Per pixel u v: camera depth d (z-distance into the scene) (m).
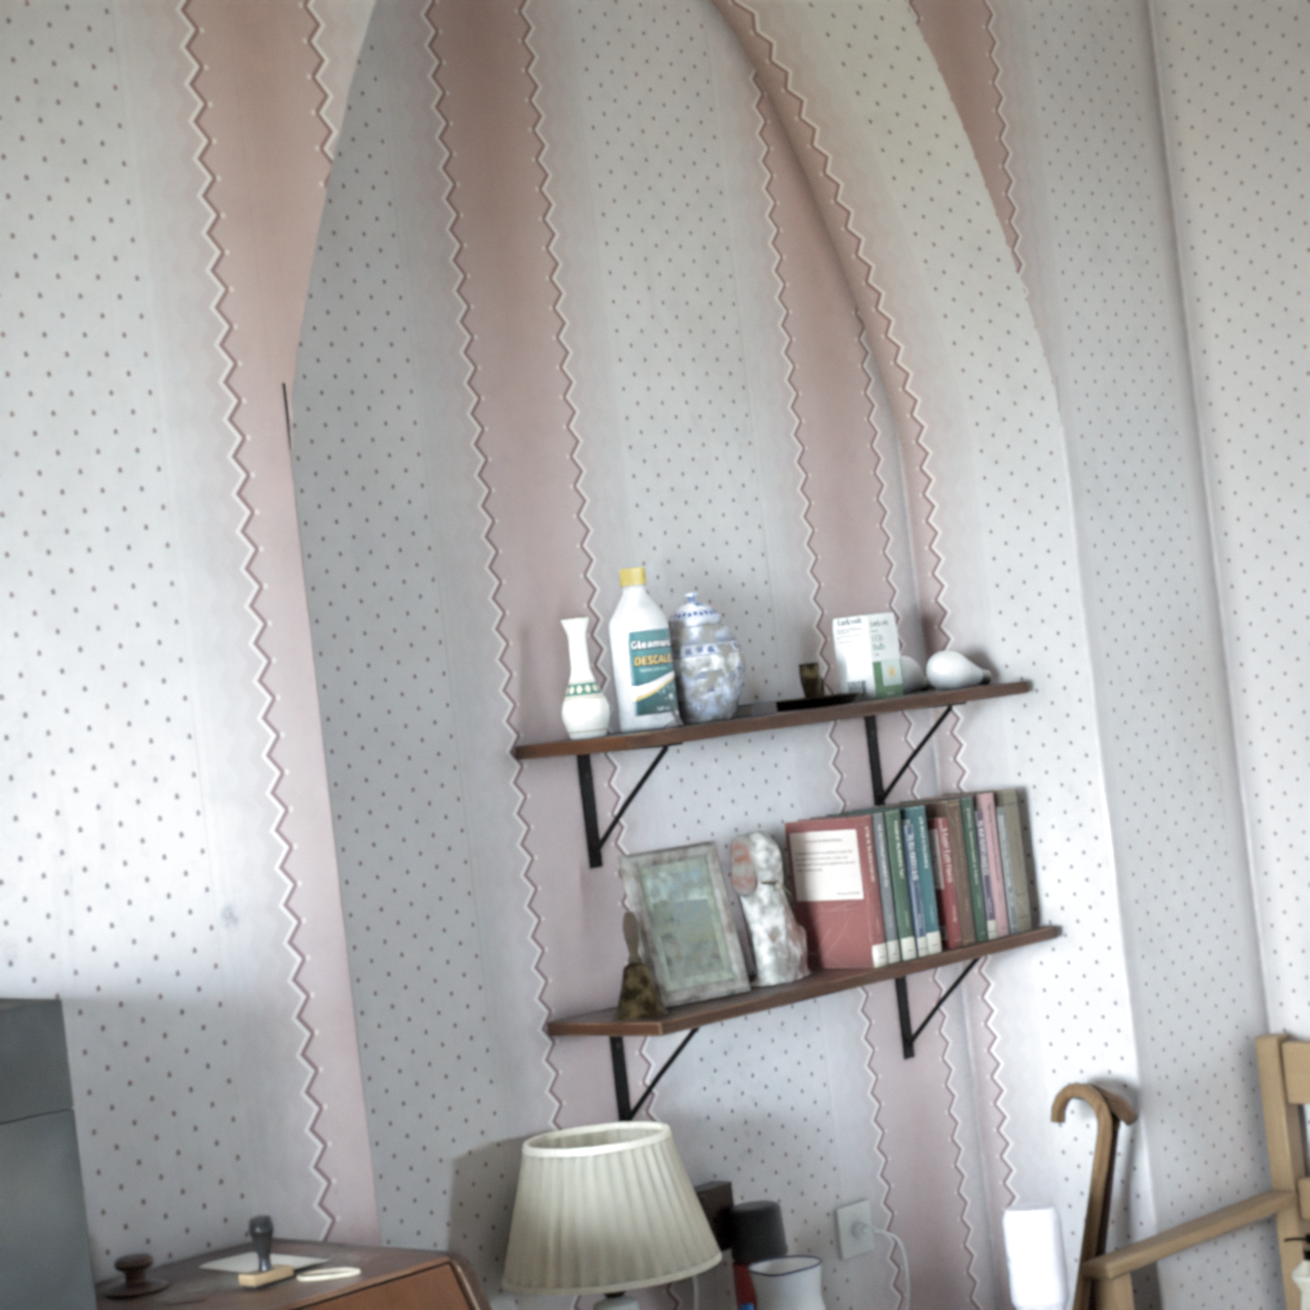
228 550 3.017
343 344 3.540
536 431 3.763
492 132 3.755
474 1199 3.568
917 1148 4.187
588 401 3.838
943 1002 4.139
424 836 3.563
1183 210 4.350
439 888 3.573
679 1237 3.441
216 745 2.983
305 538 3.469
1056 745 4.151
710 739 3.949
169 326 2.988
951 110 3.997
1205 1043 4.224
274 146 3.111
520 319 3.761
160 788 2.928
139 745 2.914
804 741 4.089
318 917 3.060
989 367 4.158
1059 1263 3.734
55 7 2.921
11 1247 2.472
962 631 4.250
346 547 3.514
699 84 4.053
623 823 3.814
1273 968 4.339
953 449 4.237
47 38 2.911
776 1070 3.985
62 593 2.864
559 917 3.715
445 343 3.662
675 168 4.002
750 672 4.020
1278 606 4.288
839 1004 4.092
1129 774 4.147
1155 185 4.332
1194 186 4.334
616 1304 3.502
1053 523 4.126
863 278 4.229
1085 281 4.178
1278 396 4.262
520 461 3.738
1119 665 4.154
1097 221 4.214
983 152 4.029
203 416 3.009
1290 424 4.252
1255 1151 4.293
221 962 2.963
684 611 3.776
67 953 2.831
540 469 3.762
